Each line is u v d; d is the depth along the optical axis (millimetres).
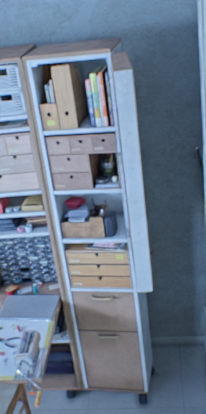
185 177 3068
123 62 2056
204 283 3392
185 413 3098
